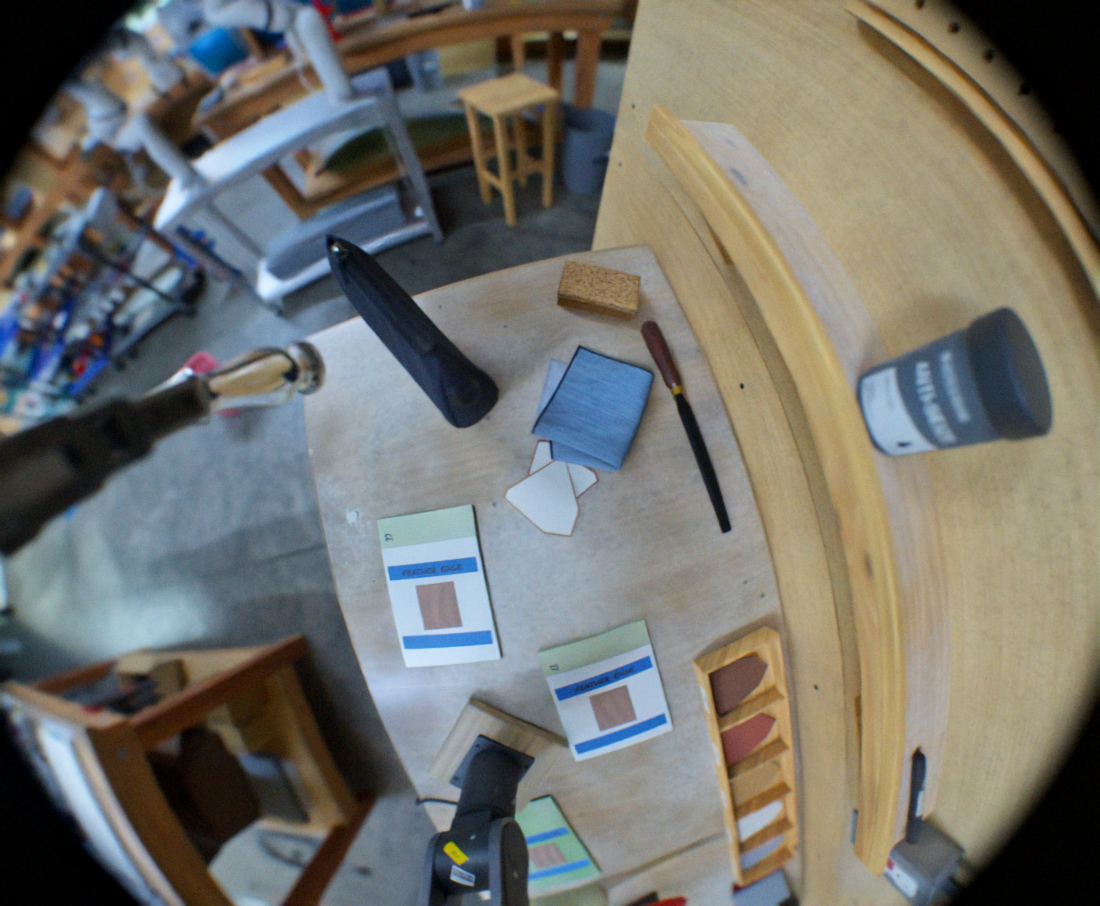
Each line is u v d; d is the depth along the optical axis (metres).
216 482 1.176
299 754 0.790
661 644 0.328
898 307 0.136
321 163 1.250
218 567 1.109
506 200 1.230
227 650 0.925
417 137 1.252
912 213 0.102
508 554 0.345
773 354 0.271
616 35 1.537
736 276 0.282
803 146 0.146
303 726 0.845
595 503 0.354
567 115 1.107
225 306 1.339
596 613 0.334
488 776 0.240
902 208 0.106
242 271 1.379
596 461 0.350
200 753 0.614
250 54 0.546
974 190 0.063
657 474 0.360
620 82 1.701
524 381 0.376
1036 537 0.069
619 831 0.279
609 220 0.513
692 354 0.385
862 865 0.137
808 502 0.272
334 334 0.388
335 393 0.374
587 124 1.192
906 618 0.125
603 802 0.289
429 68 1.473
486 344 0.384
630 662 0.320
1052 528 0.060
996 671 0.081
